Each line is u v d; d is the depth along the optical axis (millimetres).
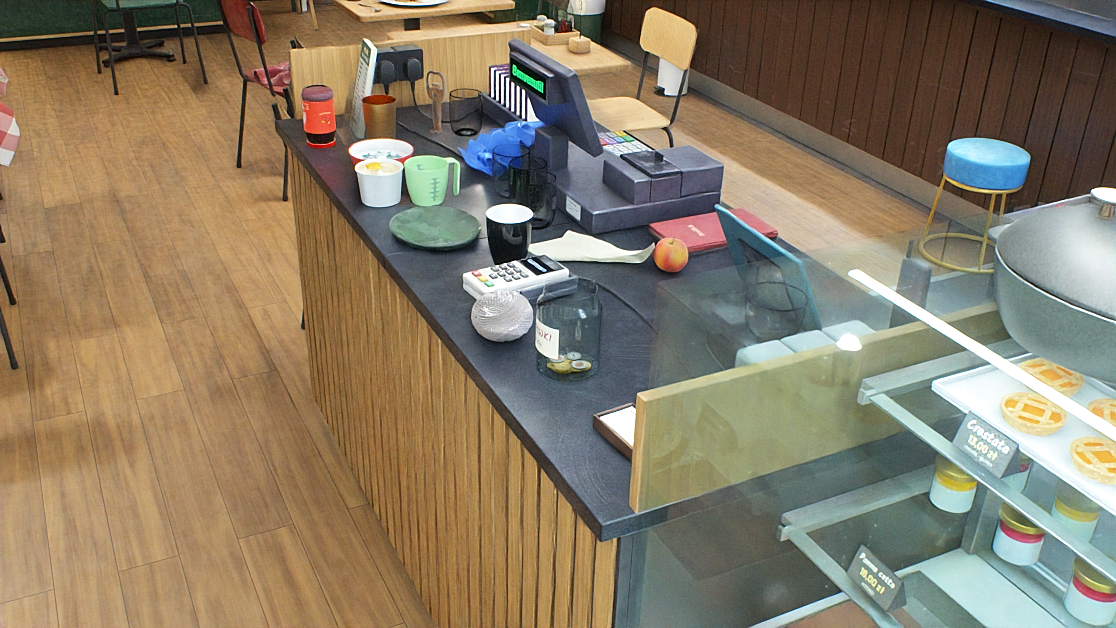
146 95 5771
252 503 2790
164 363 3383
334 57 2629
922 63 4555
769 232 2087
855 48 4900
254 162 4942
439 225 2107
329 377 2773
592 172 2254
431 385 1972
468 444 1829
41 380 3276
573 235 2053
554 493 1521
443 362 1866
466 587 2011
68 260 4001
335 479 2889
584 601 1494
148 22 6682
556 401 1576
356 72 2671
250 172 4832
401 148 2383
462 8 4522
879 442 1518
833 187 4874
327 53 2617
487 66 2824
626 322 1793
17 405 3154
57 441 3004
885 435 1517
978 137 4362
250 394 3241
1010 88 4174
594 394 1596
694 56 6083
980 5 4154
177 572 2557
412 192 2188
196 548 2633
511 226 1898
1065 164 4016
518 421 1528
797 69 5295
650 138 5391
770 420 1390
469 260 1984
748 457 1403
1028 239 1064
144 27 6685
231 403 3195
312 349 2905
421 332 1950
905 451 1556
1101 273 996
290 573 2565
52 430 3049
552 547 1569
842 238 4379
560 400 1579
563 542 1522
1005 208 4307
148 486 2840
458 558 2041
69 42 6577
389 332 2151
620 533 1356
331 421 2863
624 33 6729
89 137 5172
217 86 5948
